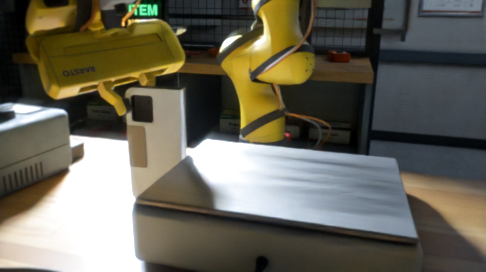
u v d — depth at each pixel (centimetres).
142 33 57.3
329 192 41.8
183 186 42.5
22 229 49.1
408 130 379.2
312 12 83.8
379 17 215.0
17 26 279.6
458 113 364.4
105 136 218.0
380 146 369.7
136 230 39.9
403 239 33.7
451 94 362.0
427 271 42.6
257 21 94.6
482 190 63.2
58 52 49.1
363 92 188.3
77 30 53.7
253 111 92.9
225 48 94.9
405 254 33.5
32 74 212.8
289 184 43.6
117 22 53.3
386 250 33.9
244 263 37.6
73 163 70.8
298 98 239.0
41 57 48.3
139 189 56.8
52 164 63.8
